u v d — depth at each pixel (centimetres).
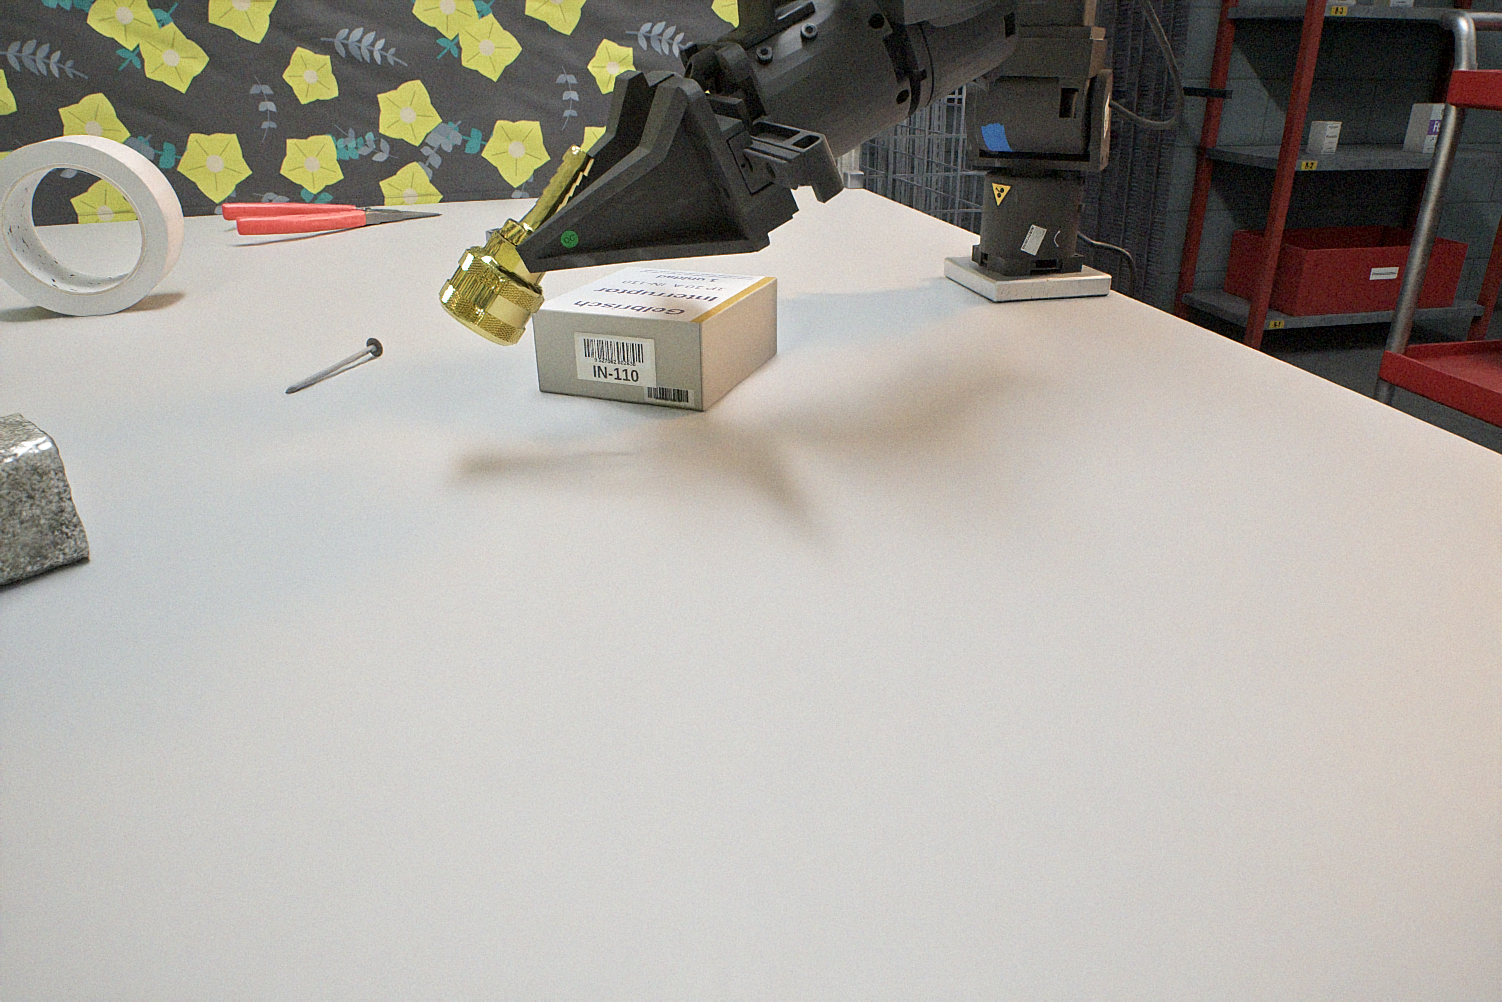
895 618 27.6
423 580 29.9
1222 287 326.4
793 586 29.3
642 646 26.5
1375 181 322.1
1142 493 35.0
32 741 22.9
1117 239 300.1
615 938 17.8
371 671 25.5
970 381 46.7
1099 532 32.2
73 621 27.8
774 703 24.1
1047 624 27.2
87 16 89.6
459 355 51.6
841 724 23.3
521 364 50.0
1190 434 40.2
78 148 57.4
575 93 101.8
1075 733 22.9
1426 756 21.8
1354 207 324.5
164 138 95.2
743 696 24.4
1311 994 16.4
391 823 20.5
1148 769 21.7
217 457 39.1
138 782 21.6
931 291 63.5
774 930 17.9
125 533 33.0
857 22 34.3
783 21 34.3
